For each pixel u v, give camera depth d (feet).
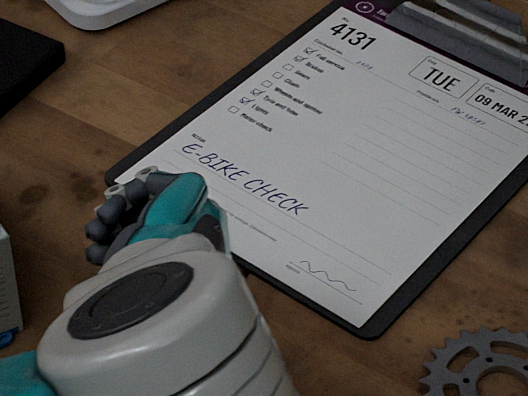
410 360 1.834
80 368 1.012
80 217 2.017
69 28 2.372
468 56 2.316
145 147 2.127
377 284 1.920
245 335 1.050
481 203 2.061
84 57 2.311
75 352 1.029
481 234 2.024
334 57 2.318
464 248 2.000
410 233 2.001
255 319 1.089
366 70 2.295
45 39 2.274
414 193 2.067
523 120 2.210
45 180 2.075
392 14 2.391
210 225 1.437
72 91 2.241
